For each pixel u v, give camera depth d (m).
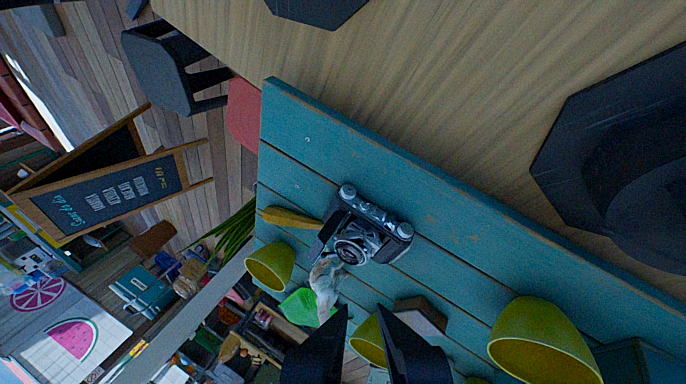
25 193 1.288
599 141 0.251
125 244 4.829
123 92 1.992
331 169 0.365
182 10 0.400
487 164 0.322
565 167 0.277
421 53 0.284
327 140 0.338
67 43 1.944
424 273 0.405
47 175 1.403
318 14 0.302
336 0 0.284
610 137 0.236
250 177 1.874
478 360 0.480
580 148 0.261
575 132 0.255
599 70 0.230
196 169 2.184
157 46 0.826
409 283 0.438
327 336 0.148
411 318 0.442
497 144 0.303
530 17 0.230
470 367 0.508
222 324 4.431
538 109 0.265
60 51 2.060
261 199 0.500
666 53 0.203
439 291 0.414
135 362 1.121
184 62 0.859
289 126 0.354
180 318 1.257
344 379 3.957
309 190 0.415
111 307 4.196
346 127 0.313
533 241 0.286
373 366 0.726
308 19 0.310
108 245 4.747
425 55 0.284
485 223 0.301
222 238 1.376
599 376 0.258
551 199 0.302
